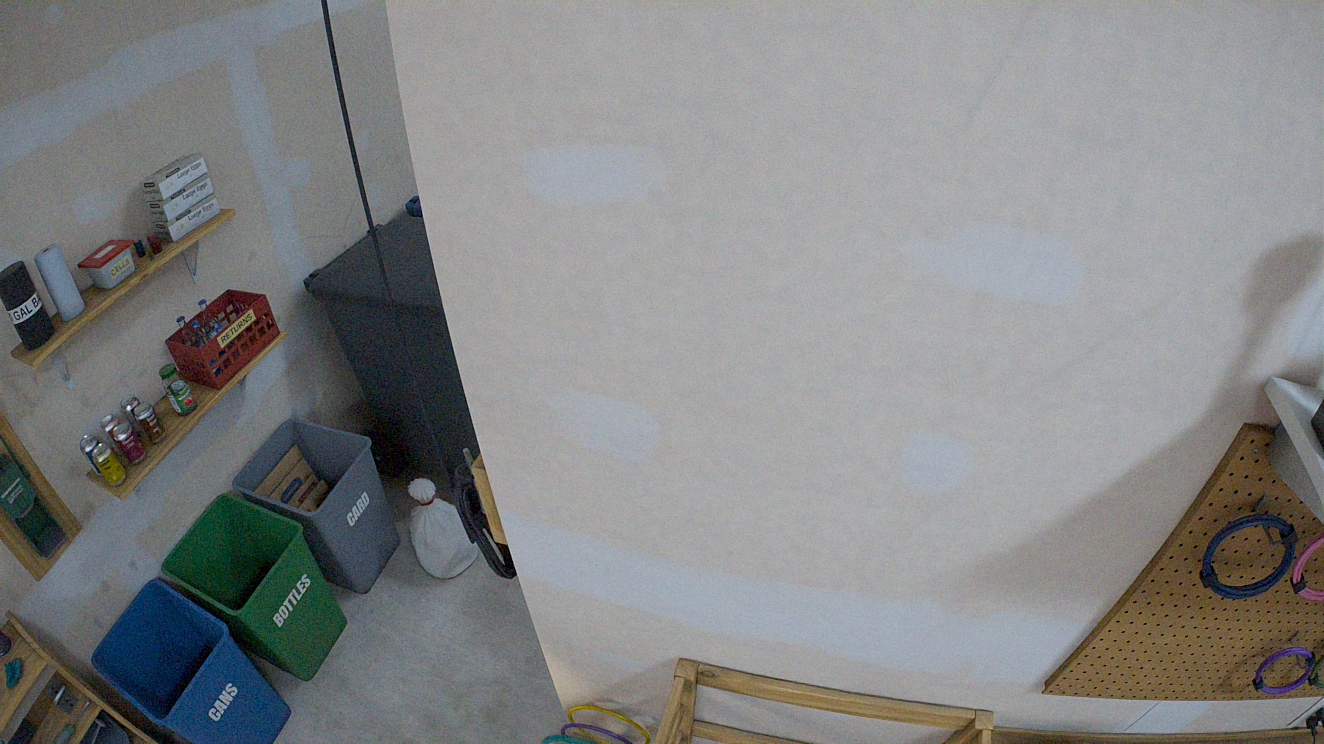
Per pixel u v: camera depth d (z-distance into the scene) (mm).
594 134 561
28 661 1042
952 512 709
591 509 907
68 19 1085
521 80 546
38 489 1272
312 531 2038
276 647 1805
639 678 1229
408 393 2425
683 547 899
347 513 2124
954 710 976
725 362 677
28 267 1187
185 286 1775
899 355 606
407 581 2379
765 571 879
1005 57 410
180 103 1577
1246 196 384
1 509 1141
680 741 1265
